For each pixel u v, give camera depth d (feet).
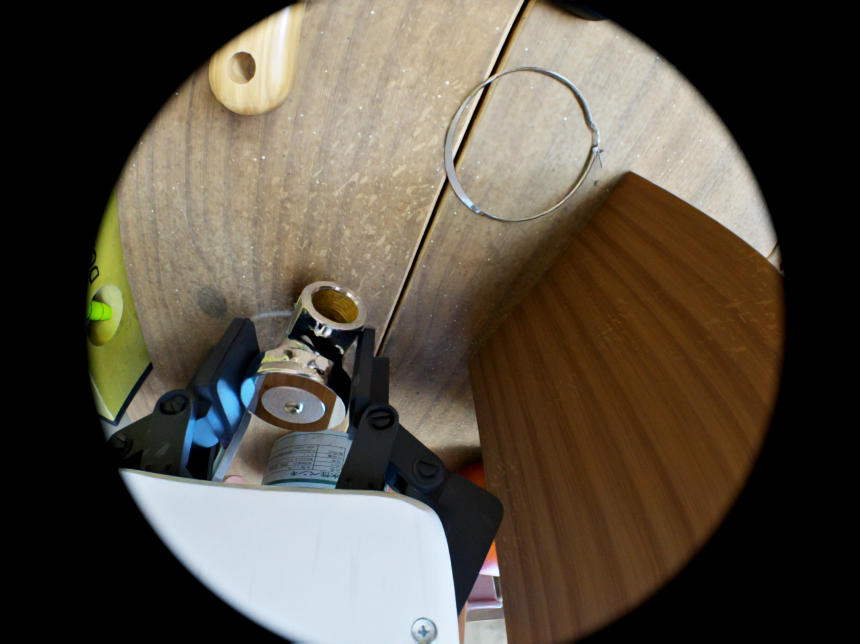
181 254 0.454
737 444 0.196
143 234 0.424
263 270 0.484
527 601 0.308
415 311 0.555
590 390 0.349
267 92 0.226
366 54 0.307
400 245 0.467
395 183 0.407
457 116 0.352
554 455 0.362
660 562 0.210
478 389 0.572
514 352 0.509
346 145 0.371
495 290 0.531
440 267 0.497
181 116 0.324
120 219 0.401
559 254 0.489
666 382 0.270
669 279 0.300
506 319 0.566
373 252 0.473
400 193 0.416
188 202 0.401
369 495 0.239
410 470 0.303
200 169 0.373
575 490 0.317
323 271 0.492
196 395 0.314
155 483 0.199
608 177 0.408
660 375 0.278
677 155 0.384
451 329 0.588
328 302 0.438
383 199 0.420
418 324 0.577
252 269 0.482
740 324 0.223
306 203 0.418
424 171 0.398
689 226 0.293
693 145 0.373
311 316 0.365
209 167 0.373
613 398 0.317
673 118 0.351
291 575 0.175
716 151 0.374
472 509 0.288
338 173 0.394
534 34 0.297
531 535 0.345
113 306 0.468
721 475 0.198
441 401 0.745
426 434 0.847
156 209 0.401
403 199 0.421
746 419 0.196
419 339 0.603
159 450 0.240
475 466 0.879
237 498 0.211
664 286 0.303
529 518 0.358
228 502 0.206
